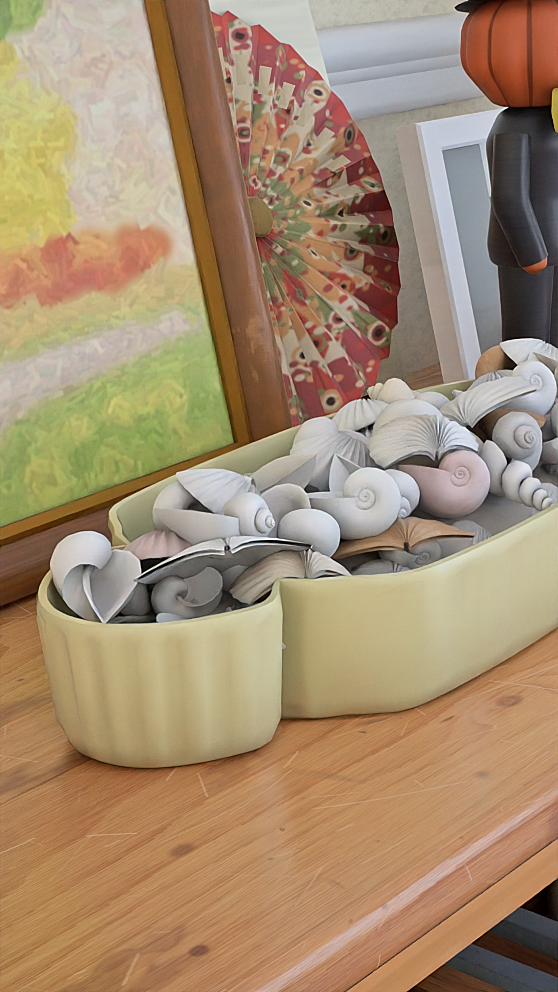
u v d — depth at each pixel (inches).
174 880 21.88
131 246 33.73
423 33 46.71
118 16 33.58
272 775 24.43
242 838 22.79
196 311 34.94
